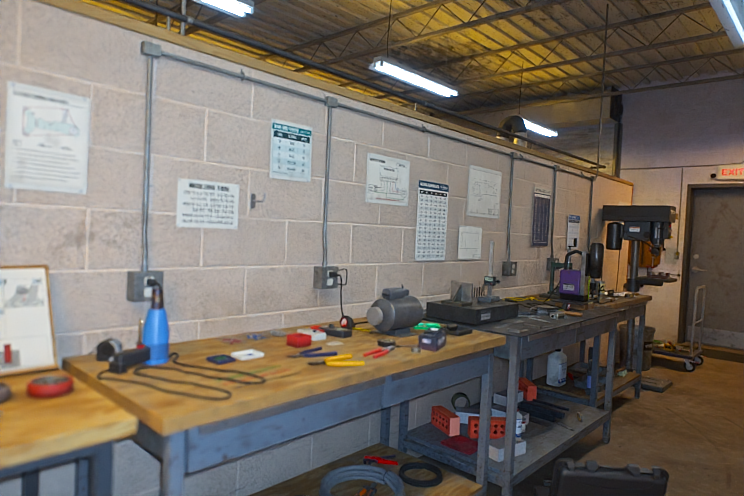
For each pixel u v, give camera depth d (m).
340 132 2.501
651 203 7.371
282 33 6.122
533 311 3.072
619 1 4.989
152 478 1.904
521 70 6.090
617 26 5.394
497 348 2.527
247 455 2.209
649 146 7.395
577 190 4.706
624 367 4.440
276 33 6.233
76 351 1.690
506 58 6.731
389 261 2.824
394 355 1.886
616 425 3.822
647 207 4.850
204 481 2.062
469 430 2.914
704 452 3.398
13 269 1.524
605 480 2.143
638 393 4.496
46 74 1.585
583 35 5.857
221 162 2.040
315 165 2.397
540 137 8.448
